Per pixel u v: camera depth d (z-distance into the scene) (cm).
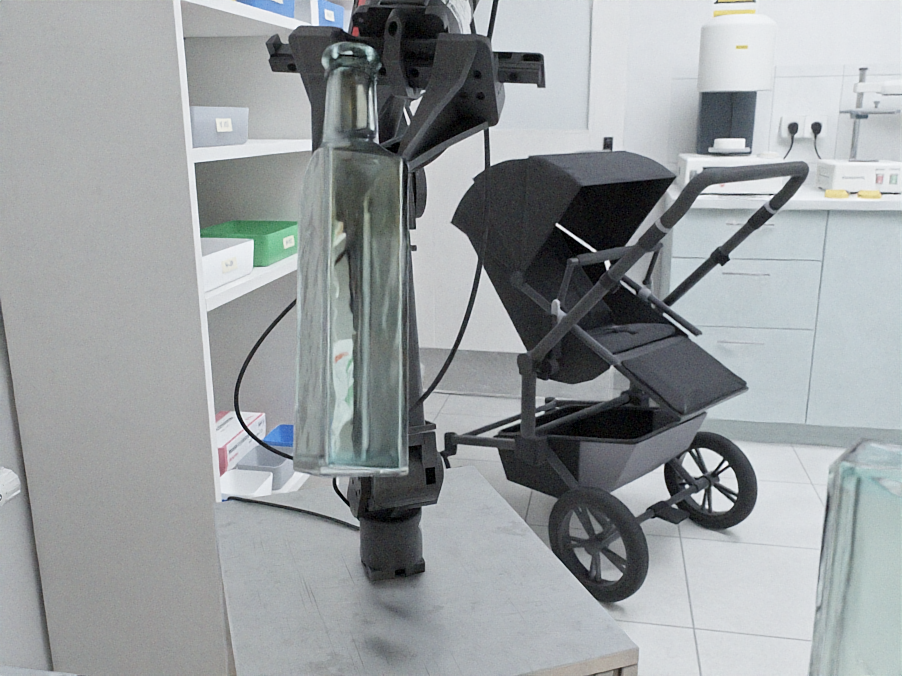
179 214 112.3
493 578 79.8
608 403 246.5
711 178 173.0
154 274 115.3
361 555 81.2
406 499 76.3
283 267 143.8
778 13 323.2
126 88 109.3
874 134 327.0
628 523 197.5
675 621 201.3
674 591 213.9
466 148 337.9
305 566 82.1
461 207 231.8
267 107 157.8
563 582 79.0
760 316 294.1
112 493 125.7
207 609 127.7
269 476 146.8
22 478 129.0
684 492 234.4
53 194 115.1
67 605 132.6
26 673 59.0
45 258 117.9
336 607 75.2
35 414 124.8
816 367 294.8
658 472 285.2
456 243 348.7
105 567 129.4
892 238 279.7
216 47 156.8
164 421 120.8
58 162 113.8
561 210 205.0
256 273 135.8
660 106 339.6
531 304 221.6
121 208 113.7
